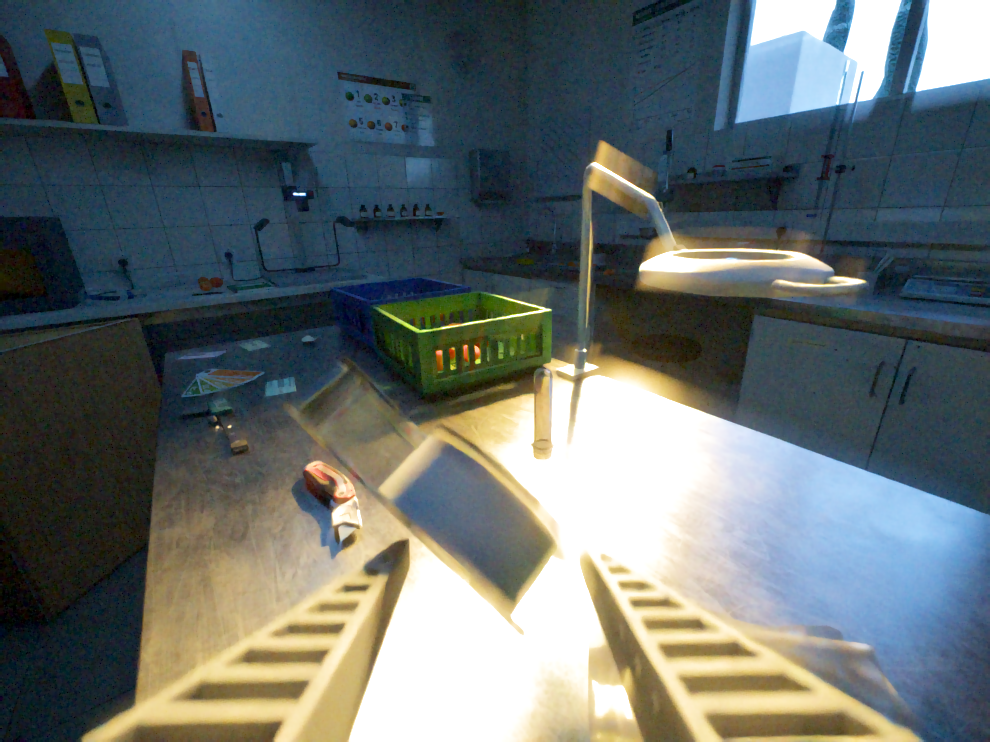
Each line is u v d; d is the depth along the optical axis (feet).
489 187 10.287
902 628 1.114
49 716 3.679
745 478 1.746
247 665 0.280
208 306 6.417
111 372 5.102
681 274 1.406
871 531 1.445
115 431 5.165
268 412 2.470
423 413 2.401
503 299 3.334
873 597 1.204
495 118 10.365
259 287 6.797
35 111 6.126
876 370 4.433
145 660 1.088
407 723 0.937
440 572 1.330
